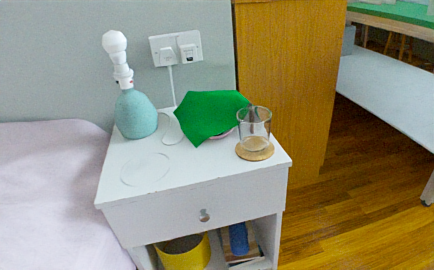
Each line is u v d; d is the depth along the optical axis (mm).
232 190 560
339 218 1028
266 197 600
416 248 861
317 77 947
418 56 2687
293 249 933
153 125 683
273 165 545
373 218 1006
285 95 955
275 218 694
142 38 720
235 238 840
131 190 514
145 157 607
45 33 647
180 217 567
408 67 1803
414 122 1172
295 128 1051
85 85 748
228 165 556
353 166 1288
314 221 1030
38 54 669
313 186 1198
